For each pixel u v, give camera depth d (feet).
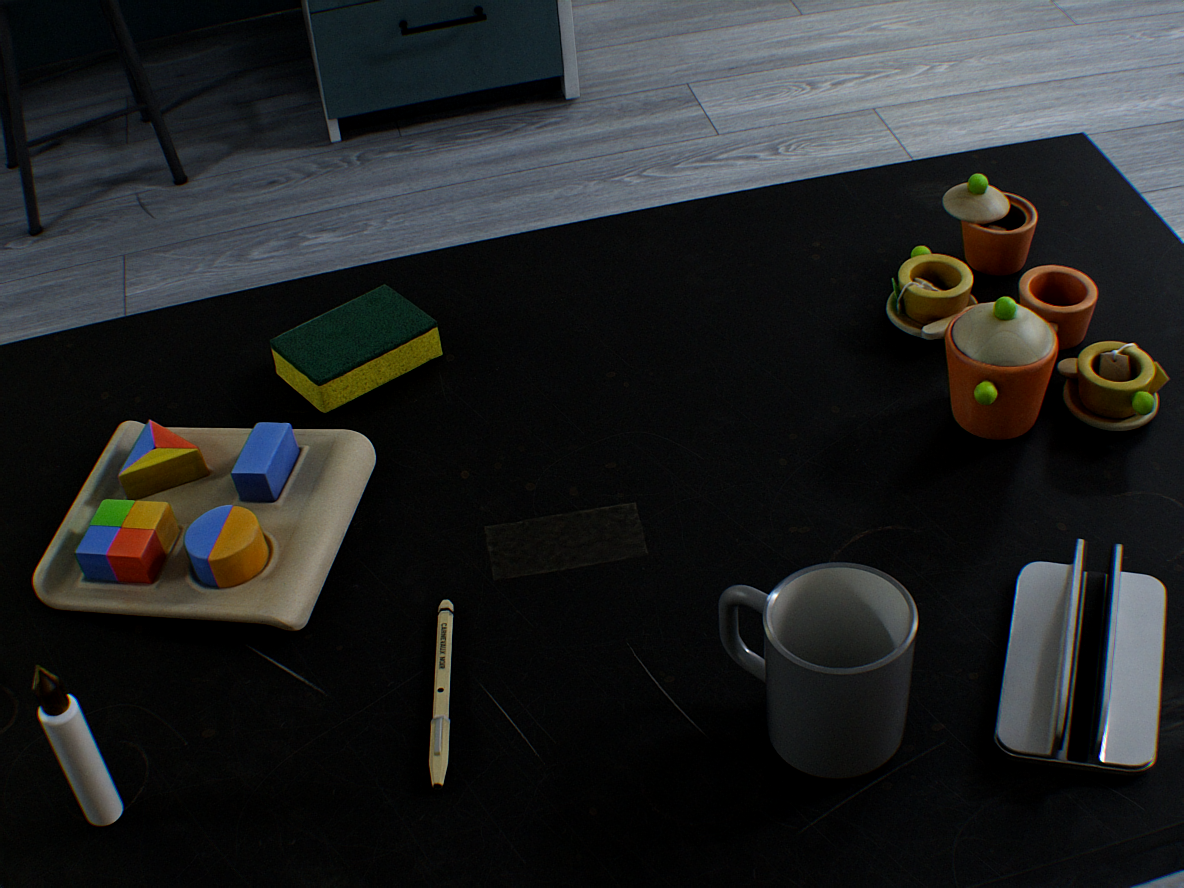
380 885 2.895
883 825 2.909
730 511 3.540
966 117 9.333
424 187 9.174
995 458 3.598
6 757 3.165
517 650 3.294
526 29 9.324
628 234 4.338
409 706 3.205
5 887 2.924
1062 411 3.695
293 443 3.666
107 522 3.489
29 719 3.238
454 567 3.479
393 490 3.671
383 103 9.414
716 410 3.788
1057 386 3.761
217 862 2.951
